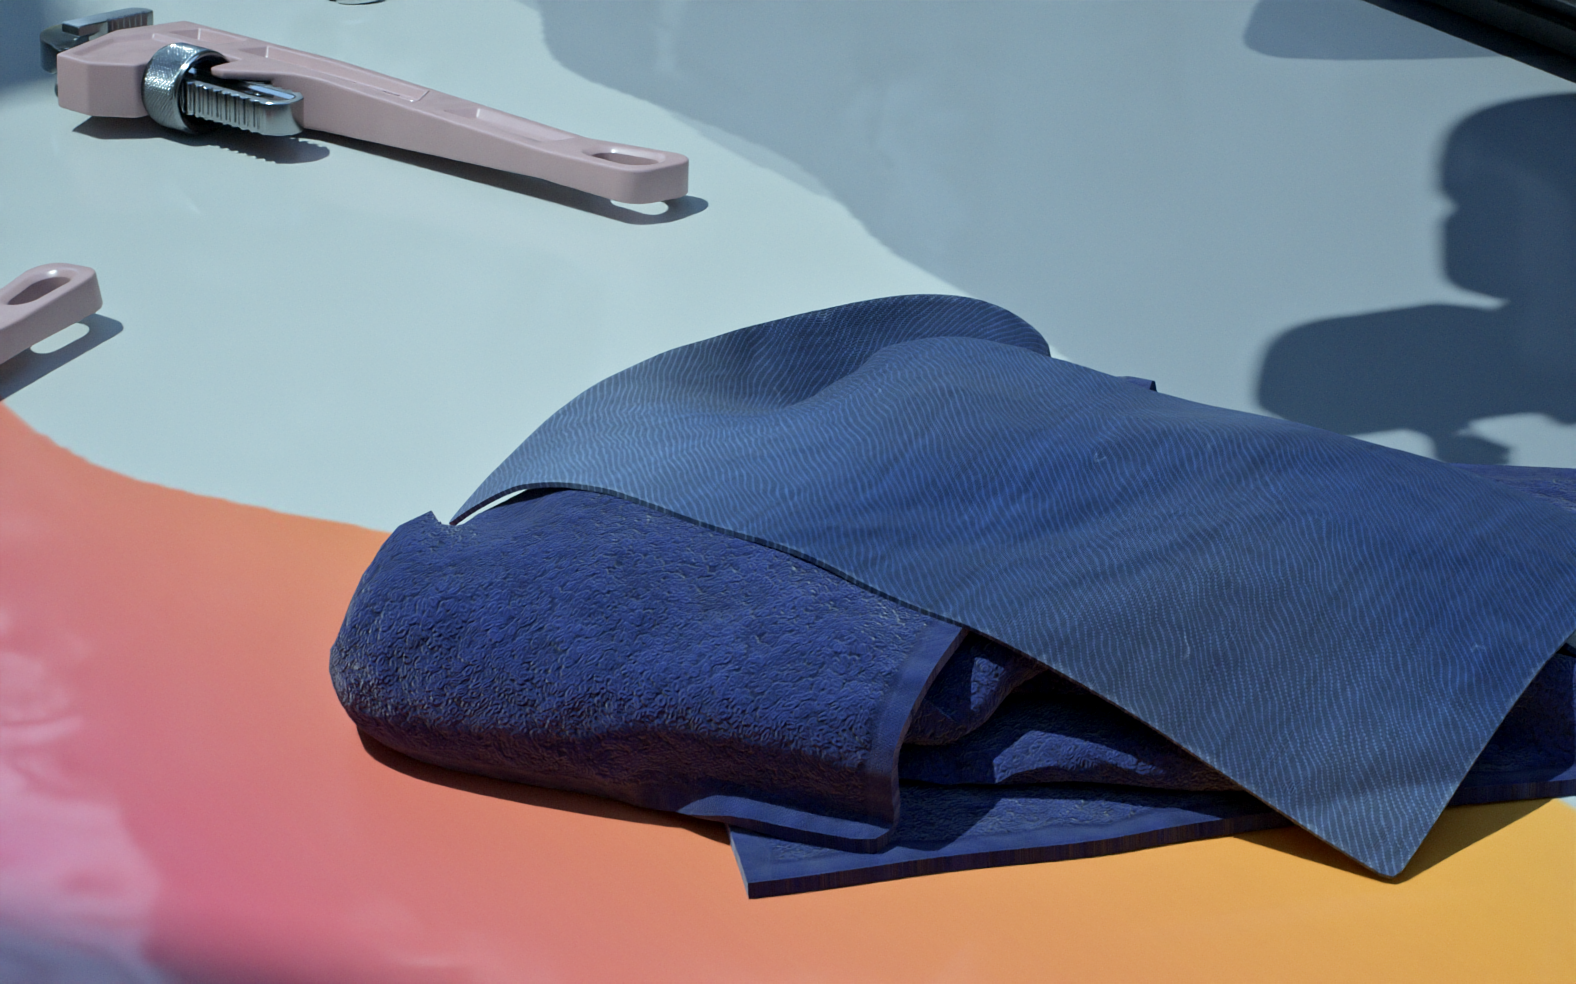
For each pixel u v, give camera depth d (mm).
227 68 1355
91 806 955
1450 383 1139
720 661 920
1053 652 922
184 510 1100
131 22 1424
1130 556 940
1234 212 1263
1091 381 1027
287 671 1013
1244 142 1318
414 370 1179
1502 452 1097
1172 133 1328
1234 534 940
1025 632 925
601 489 973
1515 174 1281
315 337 1205
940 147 1326
